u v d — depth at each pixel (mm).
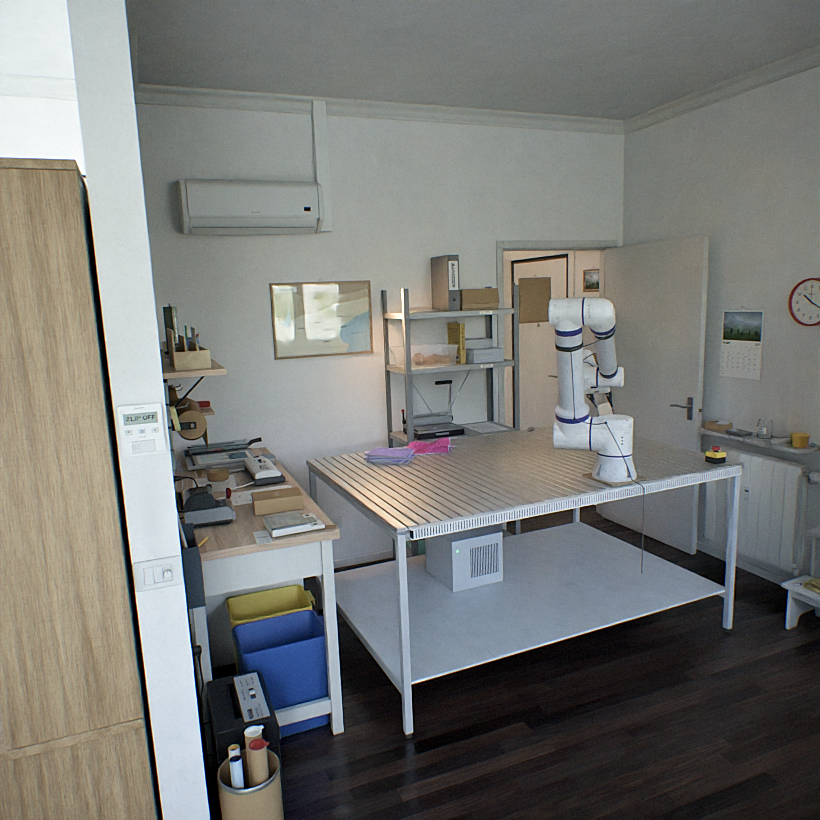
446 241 4414
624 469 2996
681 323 4301
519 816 2274
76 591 1563
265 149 3900
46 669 1564
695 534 4416
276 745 2234
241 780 2000
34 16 2681
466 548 3508
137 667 1696
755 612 3627
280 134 3918
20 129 3433
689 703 2856
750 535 3980
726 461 3315
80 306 1476
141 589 1668
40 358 1462
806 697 2861
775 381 3847
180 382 3920
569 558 3901
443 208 4371
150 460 1638
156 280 3787
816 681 2973
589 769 2485
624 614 3200
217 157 3809
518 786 2414
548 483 3047
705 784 2384
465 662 2836
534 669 3166
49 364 1470
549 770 2489
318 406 4257
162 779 1772
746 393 4045
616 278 4812
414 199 4287
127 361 1584
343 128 4050
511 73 3624
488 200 4483
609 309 2742
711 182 4127
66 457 1511
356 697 2998
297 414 4213
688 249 4185
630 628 3513
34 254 1427
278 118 3901
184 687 1756
